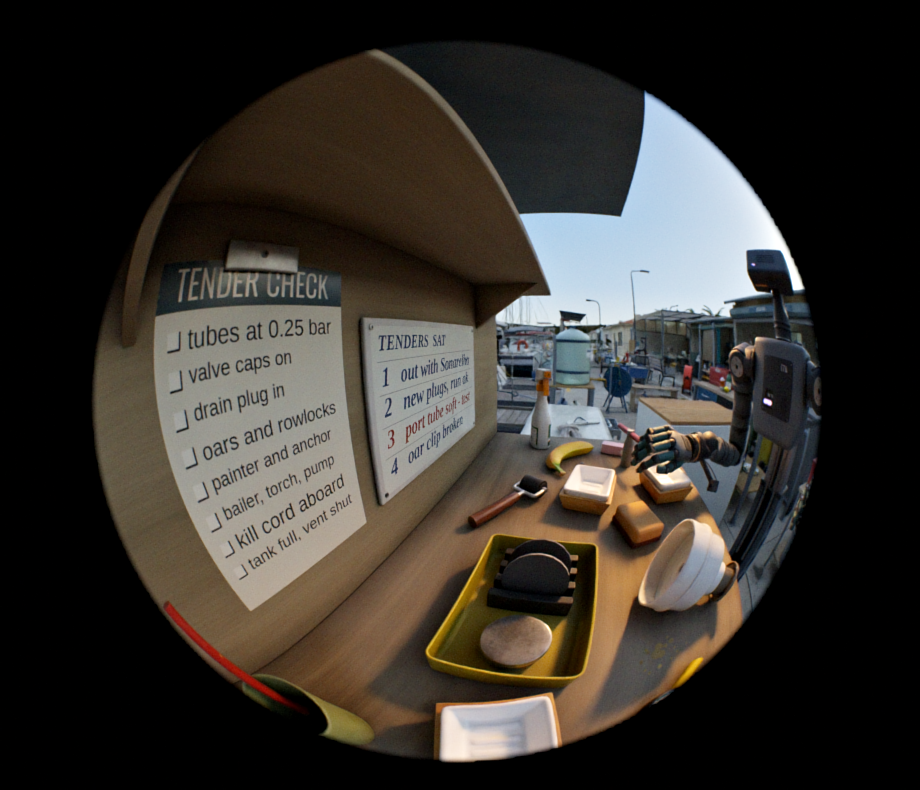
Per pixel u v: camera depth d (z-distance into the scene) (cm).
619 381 413.5
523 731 5.8
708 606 13.0
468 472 65.2
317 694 9.5
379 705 10.7
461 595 25.0
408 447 40.5
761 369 29.0
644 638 15.0
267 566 17.6
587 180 49.4
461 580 32.1
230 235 12.8
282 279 19.5
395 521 39.0
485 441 81.5
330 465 27.1
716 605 11.8
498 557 35.9
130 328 5.2
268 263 17.1
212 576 11.2
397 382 37.1
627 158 32.0
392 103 6.7
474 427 71.2
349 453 29.9
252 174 9.0
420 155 13.3
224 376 15.5
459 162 14.5
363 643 20.1
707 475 37.8
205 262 11.4
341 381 28.3
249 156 6.6
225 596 11.6
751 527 30.9
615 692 8.2
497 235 31.0
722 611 9.5
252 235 15.0
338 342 27.4
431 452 47.6
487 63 10.1
